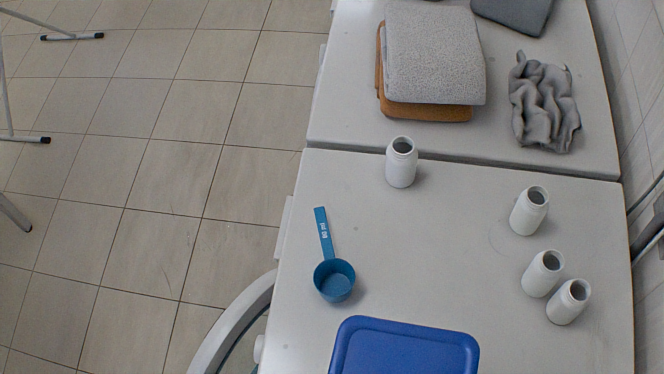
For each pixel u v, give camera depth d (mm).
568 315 703
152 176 1921
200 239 1790
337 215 850
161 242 1790
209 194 1873
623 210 830
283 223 941
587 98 948
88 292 1706
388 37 896
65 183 1927
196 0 2397
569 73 931
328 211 854
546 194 758
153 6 2402
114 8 2424
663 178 762
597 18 1113
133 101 2106
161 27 2319
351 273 773
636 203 820
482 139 909
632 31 904
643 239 766
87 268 1750
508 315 758
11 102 2167
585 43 1021
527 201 755
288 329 764
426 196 860
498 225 829
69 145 2017
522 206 766
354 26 1054
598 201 841
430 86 849
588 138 903
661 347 691
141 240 1796
